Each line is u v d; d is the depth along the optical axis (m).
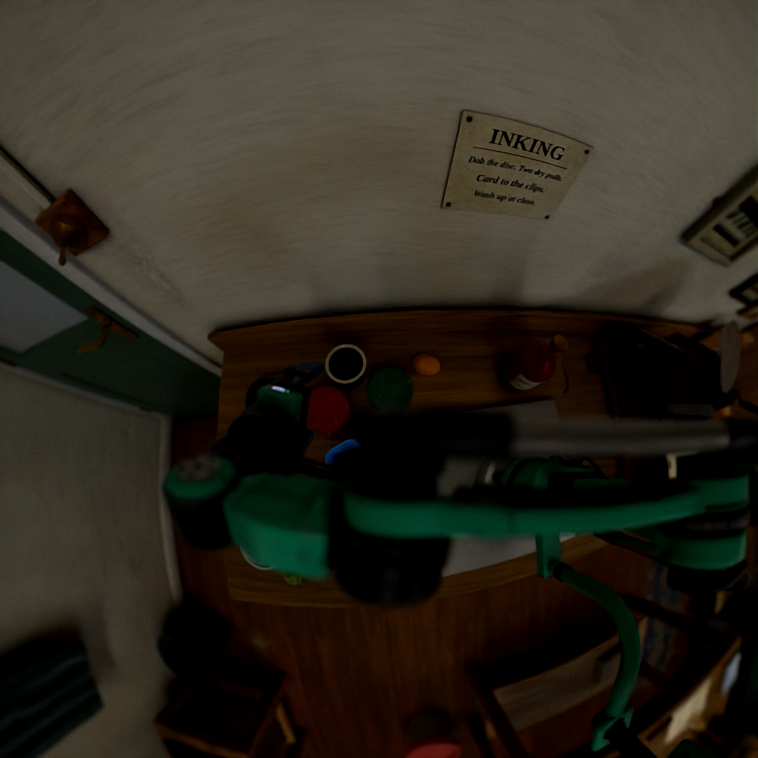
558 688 0.750
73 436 0.590
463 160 0.215
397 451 0.078
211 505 0.094
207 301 0.398
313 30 0.077
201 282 0.347
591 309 0.545
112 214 0.168
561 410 0.530
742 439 0.054
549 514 0.091
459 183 0.246
